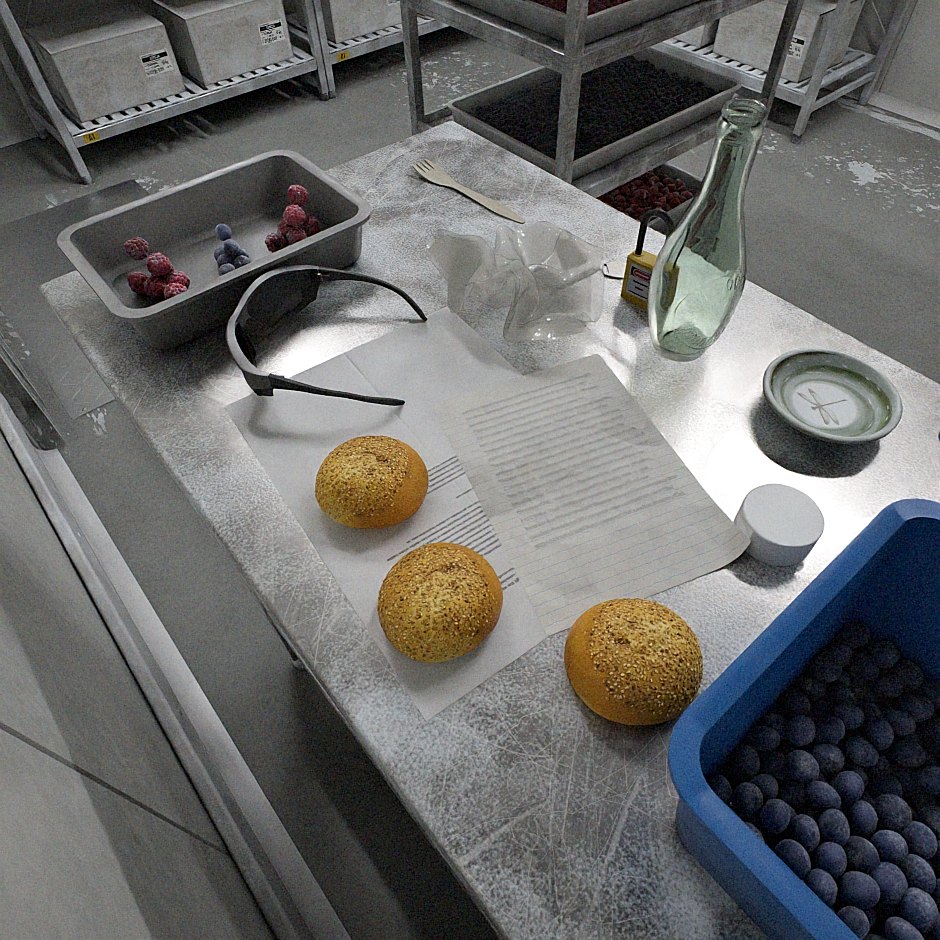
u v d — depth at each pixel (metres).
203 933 0.549
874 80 2.640
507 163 0.755
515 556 0.436
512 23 1.290
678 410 0.515
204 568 1.427
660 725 0.369
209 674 1.282
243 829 0.857
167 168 2.496
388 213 0.695
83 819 0.466
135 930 0.431
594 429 0.504
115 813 0.533
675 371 0.542
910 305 1.930
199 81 2.558
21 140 2.651
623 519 0.452
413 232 0.672
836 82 2.809
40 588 0.773
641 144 1.493
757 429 0.502
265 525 0.455
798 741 0.339
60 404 1.739
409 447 0.464
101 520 1.509
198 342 0.574
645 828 0.337
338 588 0.424
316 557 0.439
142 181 2.439
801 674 0.376
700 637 0.400
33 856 0.368
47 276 2.081
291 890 1.039
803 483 0.470
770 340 0.563
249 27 2.520
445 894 1.053
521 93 1.631
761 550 0.424
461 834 0.337
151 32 2.331
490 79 2.936
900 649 0.369
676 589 0.420
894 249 2.101
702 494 0.464
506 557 0.436
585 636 0.372
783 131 2.595
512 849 0.332
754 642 0.282
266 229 0.675
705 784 0.248
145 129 2.695
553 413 0.514
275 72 2.628
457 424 0.509
